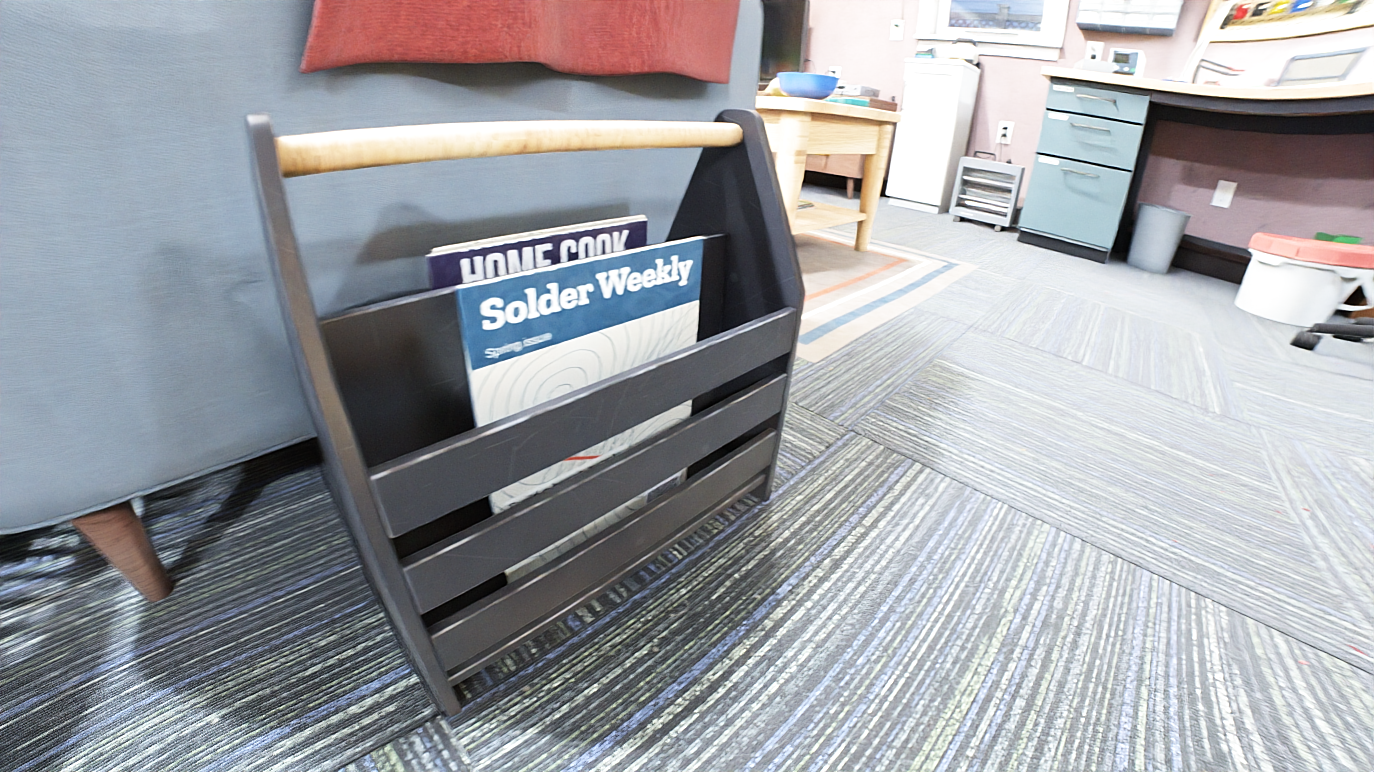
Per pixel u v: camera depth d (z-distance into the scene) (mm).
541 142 331
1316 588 414
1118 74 1557
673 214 622
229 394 340
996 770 293
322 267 366
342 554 467
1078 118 1710
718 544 520
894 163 2605
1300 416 746
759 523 550
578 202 524
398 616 282
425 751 305
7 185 214
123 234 259
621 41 464
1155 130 1873
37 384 245
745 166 473
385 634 392
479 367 312
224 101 279
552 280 329
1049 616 418
